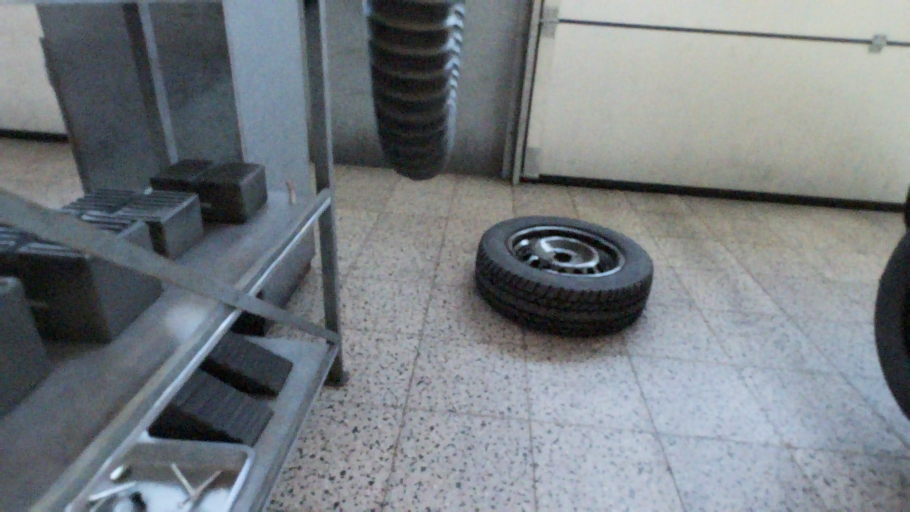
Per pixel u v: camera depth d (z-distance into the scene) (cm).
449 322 157.5
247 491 87.8
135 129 118.7
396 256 194.1
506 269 154.7
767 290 189.1
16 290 50.3
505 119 270.8
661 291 183.3
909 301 115.2
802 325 169.2
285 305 159.7
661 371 143.1
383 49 44.5
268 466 92.6
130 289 63.3
